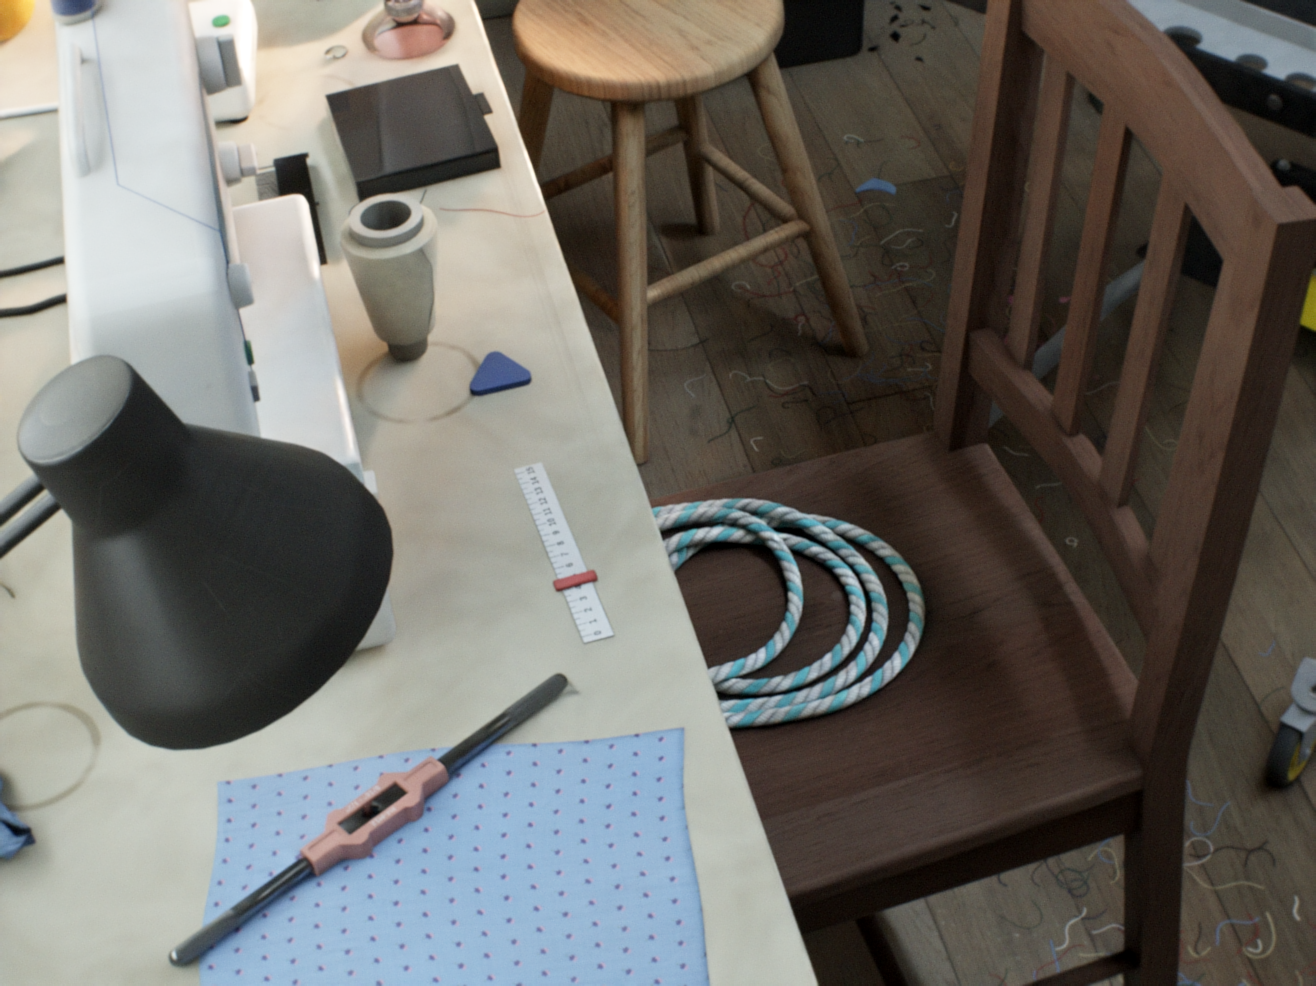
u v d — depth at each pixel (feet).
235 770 4.218
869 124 10.051
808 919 5.340
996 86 5.484
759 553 5.979
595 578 4.503
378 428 4.900
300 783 4.182
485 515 4.675
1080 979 5.893
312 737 4.266
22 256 5.483
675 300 9.228
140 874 4.050
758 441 8.568
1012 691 5.560
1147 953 5.852
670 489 8.412
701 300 9.215
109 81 4.261
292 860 4.050
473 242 5.365
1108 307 8.641
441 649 4.409
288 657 2.782
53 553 4.691
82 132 4.034
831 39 10.365
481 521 4.663
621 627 4.416
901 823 5.289
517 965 3.848
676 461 8.522
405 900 3.967
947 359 6.096
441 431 4.877
